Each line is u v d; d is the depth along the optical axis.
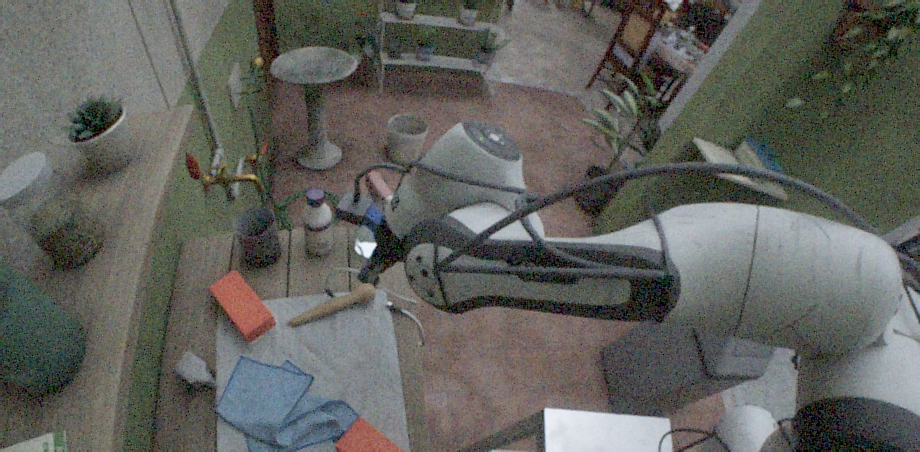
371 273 0.543
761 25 0.653
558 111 2.424
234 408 0.688
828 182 0.878
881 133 0.627
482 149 0.314
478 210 0.345
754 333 0.193
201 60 0.838
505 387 1.640
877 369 0.134
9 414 0.294
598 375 1.675
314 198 0.663
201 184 0.962
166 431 0.682
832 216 0.897
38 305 0.249
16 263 0.337
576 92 2.576
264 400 0.687
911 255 1.491
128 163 0.403
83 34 0.361
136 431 0.634
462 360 1.675
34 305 0.243
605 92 1.429
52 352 0.270
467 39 2.212
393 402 0.713
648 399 1.357
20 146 0.309
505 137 0.332
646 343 1.365
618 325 1.773
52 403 0.300
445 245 0.317
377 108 2.279
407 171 0.423
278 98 2.309
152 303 0.712
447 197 0.376
